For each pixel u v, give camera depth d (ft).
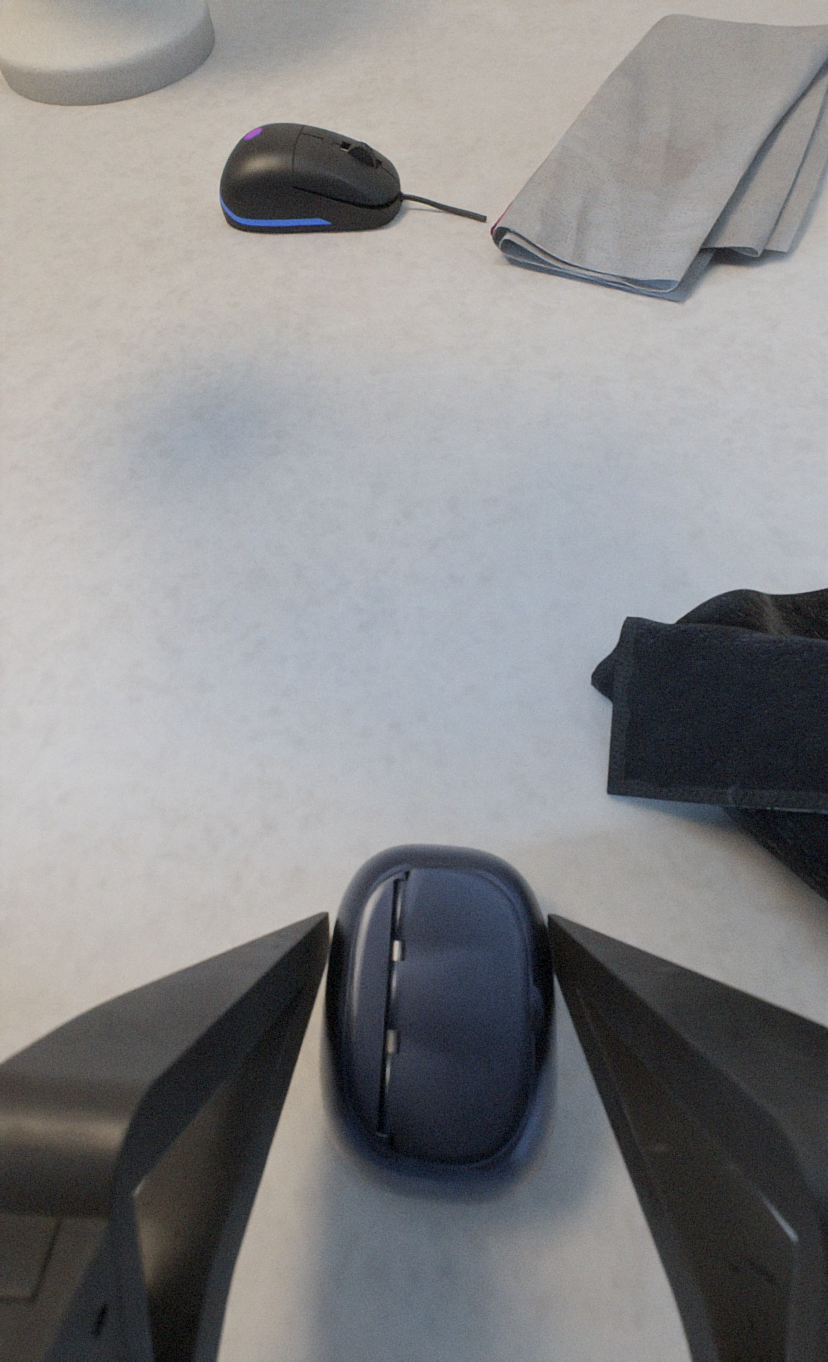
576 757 0.539
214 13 1.419
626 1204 0.398
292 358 0.842
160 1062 0.228
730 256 0.859
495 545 0.660
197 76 1.279
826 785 0.421
